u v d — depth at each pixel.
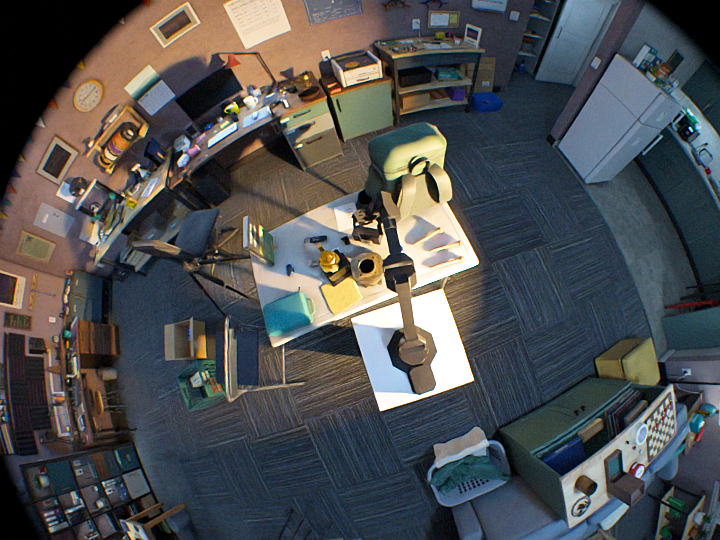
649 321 1.660
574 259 1.766
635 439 0.720
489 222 1.830
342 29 0.972
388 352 1.040
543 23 1.122
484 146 1.928
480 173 1.889
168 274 1.948
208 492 1.671
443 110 2.011
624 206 1.805
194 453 1.722
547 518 0.895
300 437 1.709
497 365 1.706
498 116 1.983
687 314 1.272
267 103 1.258
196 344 1.705
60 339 1.050
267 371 1.776
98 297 1.719
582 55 1.378
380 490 1.639
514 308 1.746
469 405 1.685
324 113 1.404
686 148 0.936
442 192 0.842
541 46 1.522
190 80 0.797
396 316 1.064
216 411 1.759
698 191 1.090
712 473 0.714
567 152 1.800
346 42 1.123
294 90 1.239
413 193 0.780
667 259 1.713
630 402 0.979
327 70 1.346
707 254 1.316
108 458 1.255
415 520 1.594
